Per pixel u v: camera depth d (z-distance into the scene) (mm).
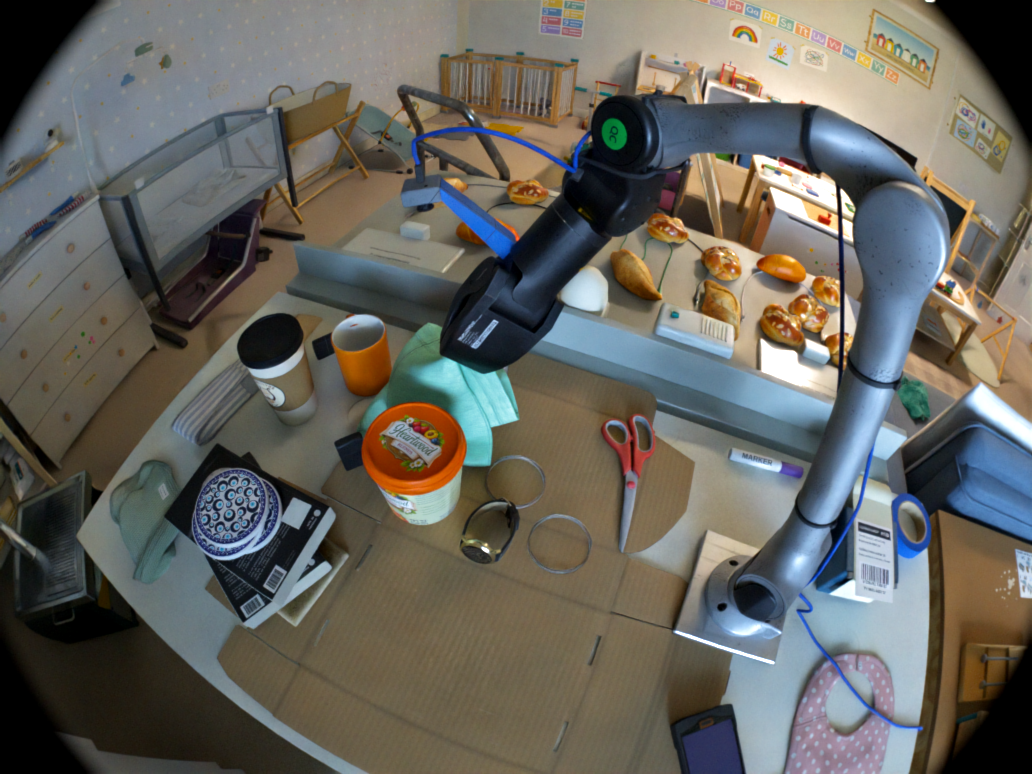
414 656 437
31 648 708
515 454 619
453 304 499
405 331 768
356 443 555
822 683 400
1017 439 556
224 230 2062
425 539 531
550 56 3747
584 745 378
